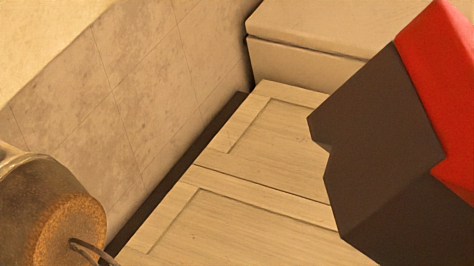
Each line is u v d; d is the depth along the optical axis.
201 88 2.612
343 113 0.067
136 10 2.255
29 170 0.448
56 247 0.443
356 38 2.488
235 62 2.746
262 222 2.258
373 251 0.061
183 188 2.391
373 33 2.493
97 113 2.218
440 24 0.064
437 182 0.058
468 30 0.066
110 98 2.250
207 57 2.600
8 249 0.433
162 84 2.435
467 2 2.531
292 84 2.718
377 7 2.586
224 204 2.330
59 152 2.126
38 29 0.670
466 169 0.054
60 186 0.448
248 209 2.301
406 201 0.058
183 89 2.531
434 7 0.066
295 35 2.570
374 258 0.062
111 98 2.253
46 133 2.069
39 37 0.674
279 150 2.451
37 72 0.681
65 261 0.453
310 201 2.274
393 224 0.060
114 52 2.219
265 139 2.495
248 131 2.533
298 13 2.630
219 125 2.685
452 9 0.067
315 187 2.308
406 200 0.058
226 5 2.622
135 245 2.262
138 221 2.436
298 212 2.252
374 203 0.059
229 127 2.548
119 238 2.399
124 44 2.246
